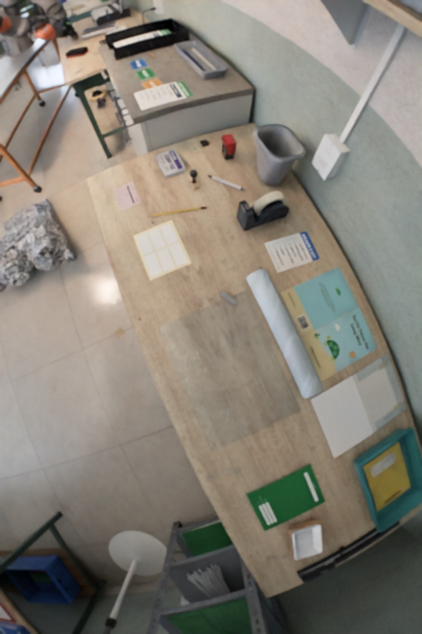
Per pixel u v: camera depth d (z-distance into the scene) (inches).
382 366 27.48
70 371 56.16
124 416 54.44
